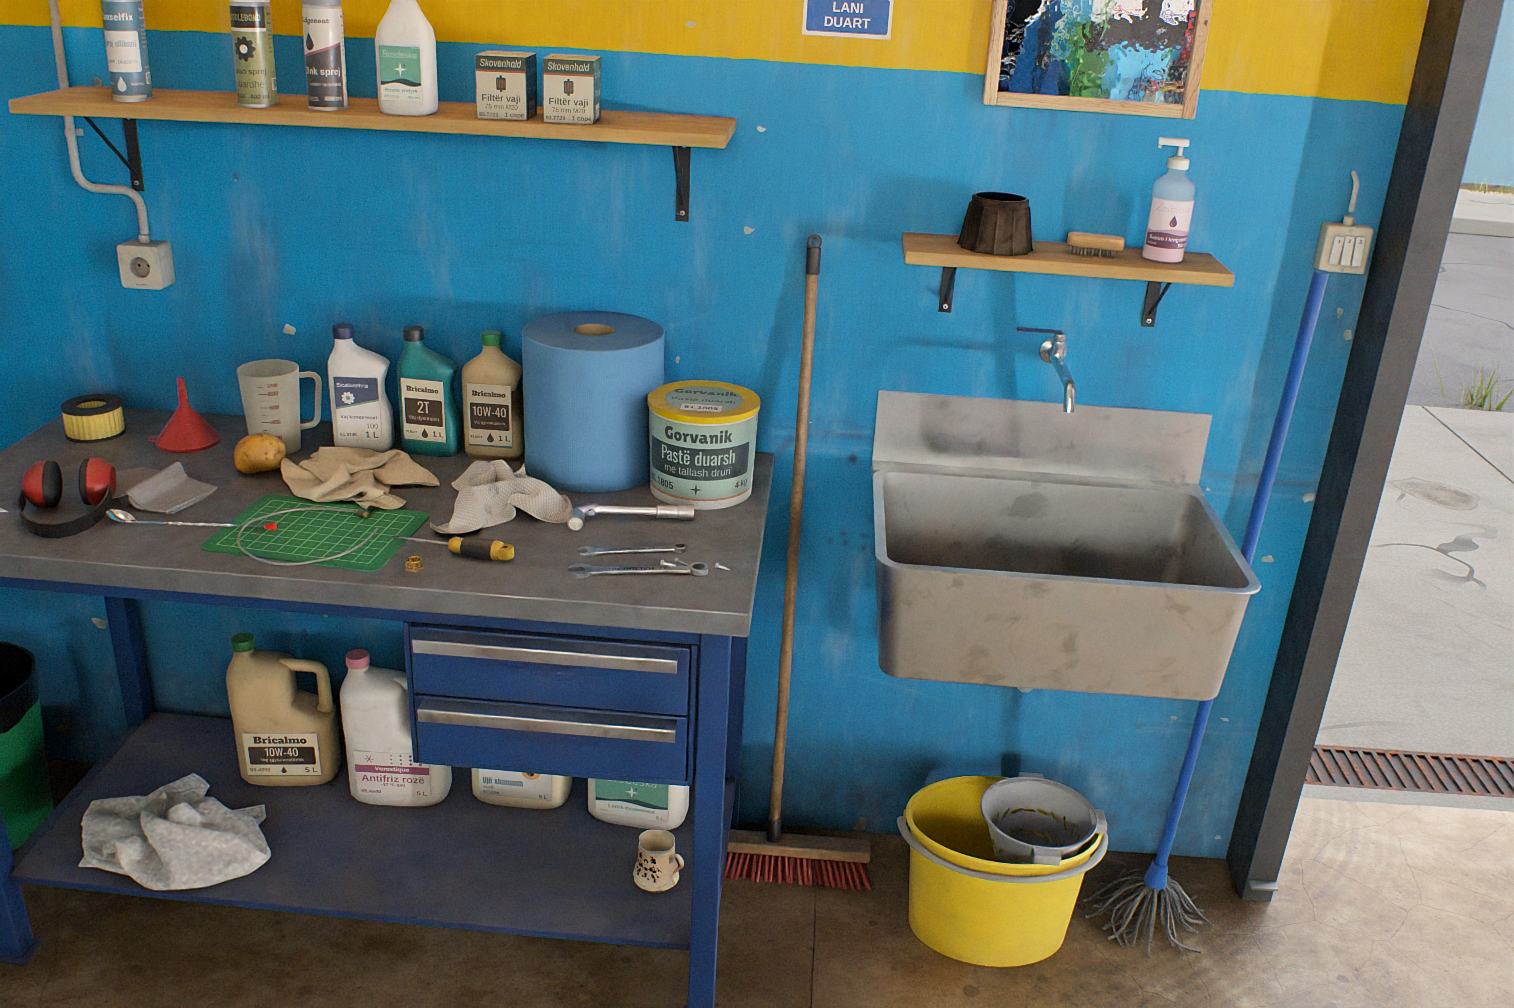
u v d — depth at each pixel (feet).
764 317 7.793
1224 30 6.963
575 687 6.579
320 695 8.311
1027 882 7.666
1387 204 7.227
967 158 7.336
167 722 9.000
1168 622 6.807
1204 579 7.506
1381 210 7.289
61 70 7.387
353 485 7.140
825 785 9.134
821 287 7.695
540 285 7.804
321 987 7.631
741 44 7.167
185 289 7.959
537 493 7.055
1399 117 7.078
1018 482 7.915
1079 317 7.663
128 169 7.674
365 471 7.299
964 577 6.768
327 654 8.971
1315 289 6.386
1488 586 13.515
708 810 6.834
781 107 7.291
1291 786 8.377
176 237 7.827
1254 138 7.181
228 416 8.241
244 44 6.733
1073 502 7.938
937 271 7.610
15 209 7.819
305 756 8.322
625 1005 7.646
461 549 6.560
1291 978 8.090
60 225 7.843
